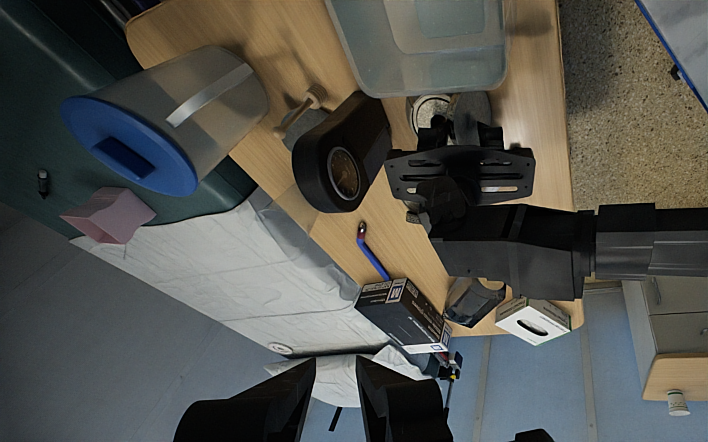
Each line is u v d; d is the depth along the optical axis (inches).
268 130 17.32
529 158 11.71
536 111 15.25
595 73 40.82
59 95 20.72
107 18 21.13
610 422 56.81
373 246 24.38
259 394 4.32
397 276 27.29
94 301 48.80
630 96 42.61
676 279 49.21
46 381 43.87
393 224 22.27
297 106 16.10
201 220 29.05
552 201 19.44
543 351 69.01
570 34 37.80
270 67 14.74
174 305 58.36
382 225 22.45
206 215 28.45
